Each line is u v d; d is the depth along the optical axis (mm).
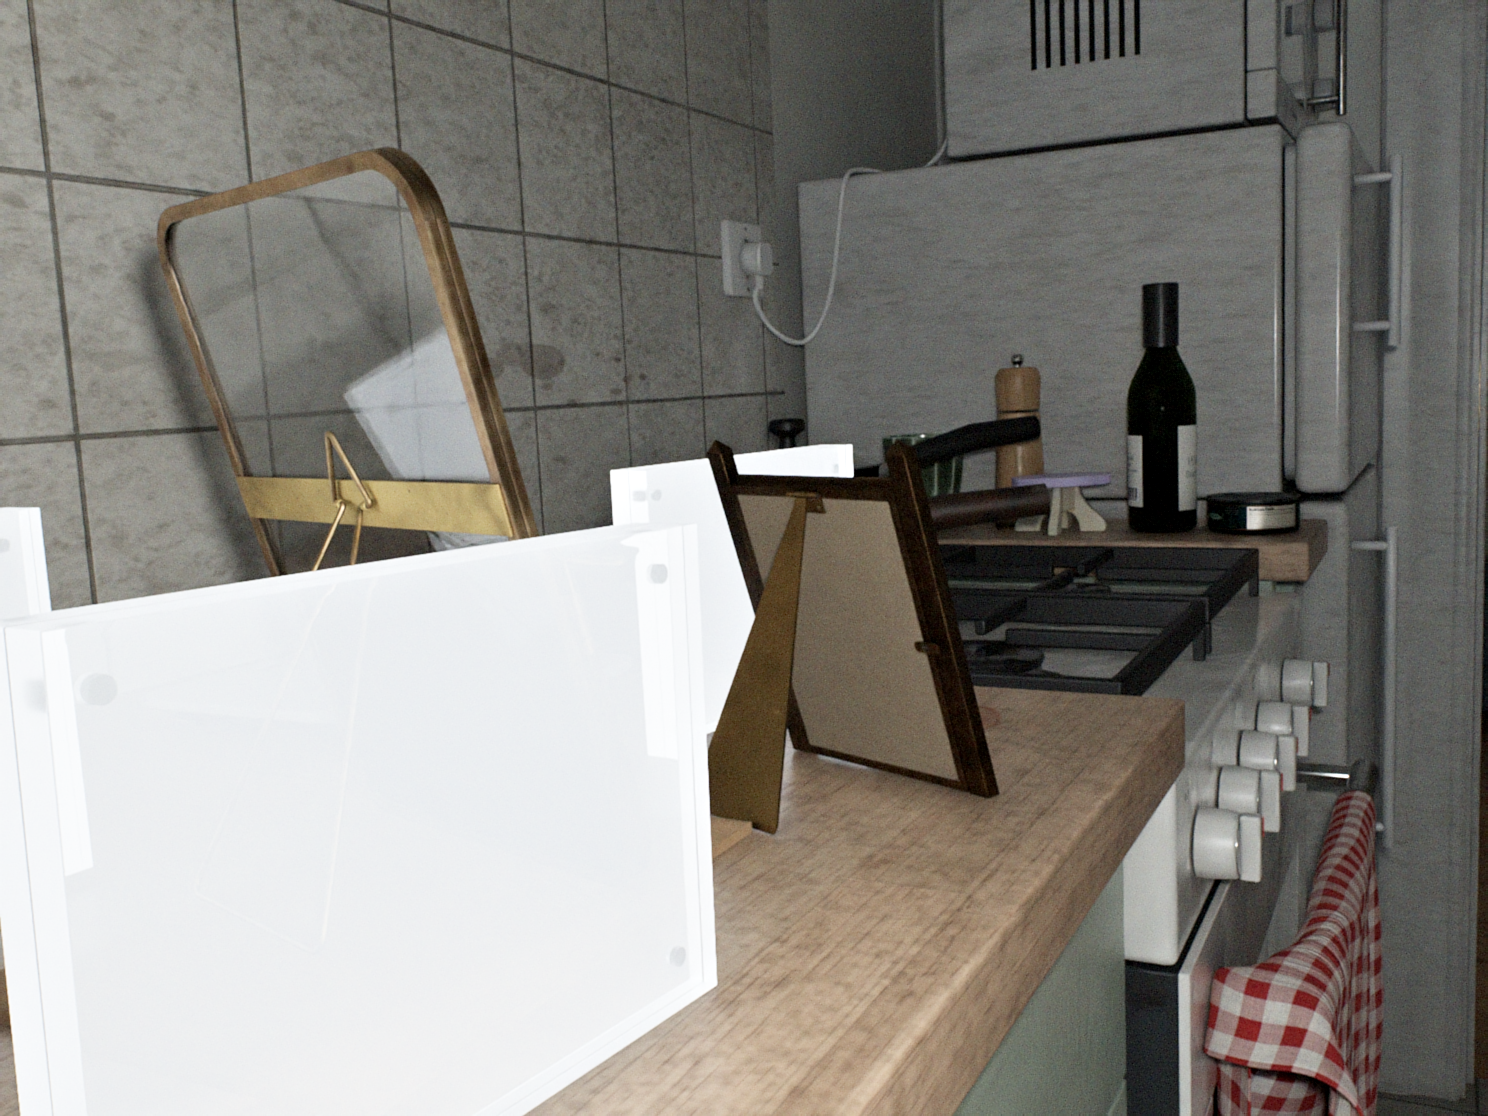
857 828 499
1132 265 1443
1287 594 1194
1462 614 1862
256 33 915
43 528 783
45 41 779
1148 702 665
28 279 772
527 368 1186
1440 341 1832
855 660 549
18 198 766
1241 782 798
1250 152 1376
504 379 1158
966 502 988
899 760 555
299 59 949
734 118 1513
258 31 916
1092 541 1294
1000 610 942
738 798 512
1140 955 700
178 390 864
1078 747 592
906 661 526
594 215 1273
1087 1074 628
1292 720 950
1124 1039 698
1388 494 1875
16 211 765
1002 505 988
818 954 392
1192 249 1413
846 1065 328
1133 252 1440
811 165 1715
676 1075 327
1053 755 582
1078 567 1150
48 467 785
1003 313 1513
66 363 794
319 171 398
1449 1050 1944
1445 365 1833
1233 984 740
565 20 1227
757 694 518
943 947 392
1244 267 1393
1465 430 1831
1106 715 644
